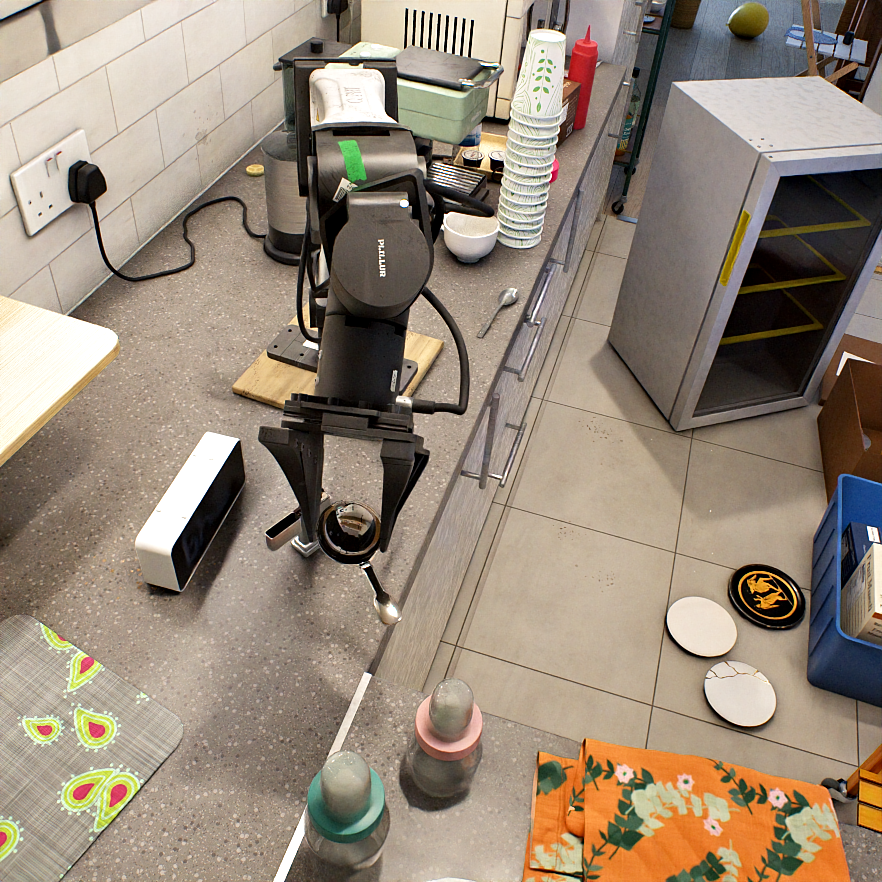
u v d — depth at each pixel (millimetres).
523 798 748
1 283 1051
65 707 773
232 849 698
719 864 700
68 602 857
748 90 2164
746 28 5019
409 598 1206
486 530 2151
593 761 756
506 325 1252
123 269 1286
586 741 769
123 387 1095
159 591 876
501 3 1590
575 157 1673
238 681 809
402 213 491
